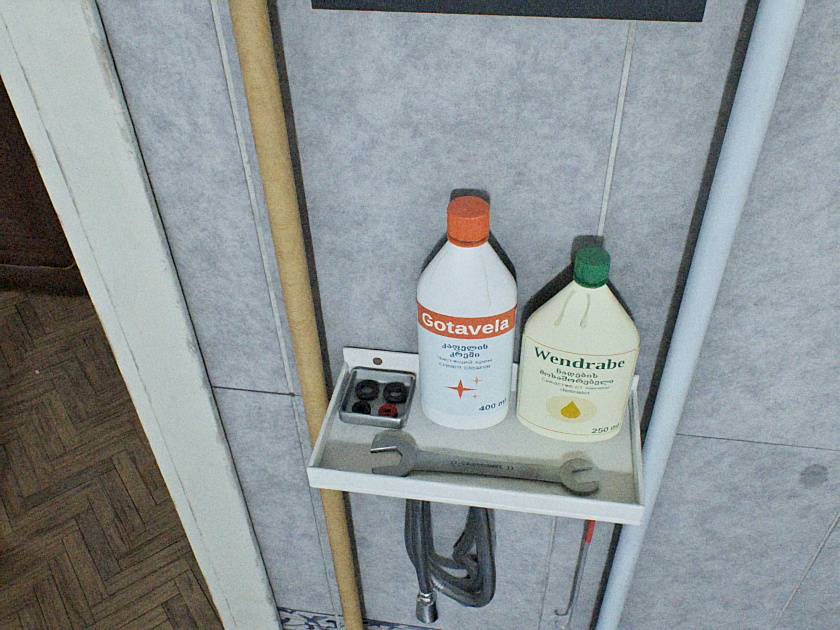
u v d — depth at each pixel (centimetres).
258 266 59.1
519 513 75.1
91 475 219.4
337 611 94.3
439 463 56.7
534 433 59.4
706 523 71.4
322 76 47.9
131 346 65.7
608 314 51.0
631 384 55.4
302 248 53.4
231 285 60.9
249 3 41.7
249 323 63.4
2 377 251.3
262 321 63.0
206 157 53.2
